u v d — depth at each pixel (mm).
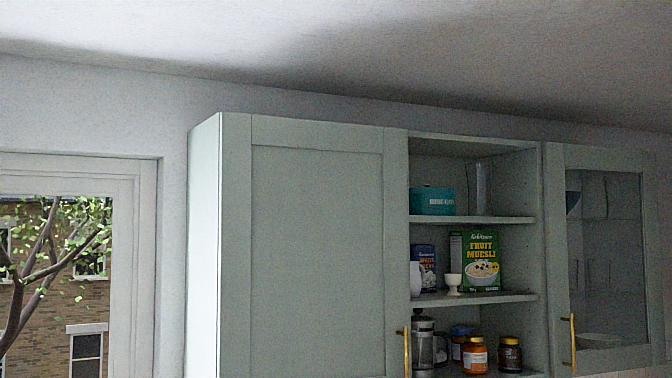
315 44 1377
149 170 1660
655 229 2024
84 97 1527
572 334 1758
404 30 1288
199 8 1162
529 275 1841
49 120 1486
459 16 1210
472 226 2045
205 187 1460
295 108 1793
